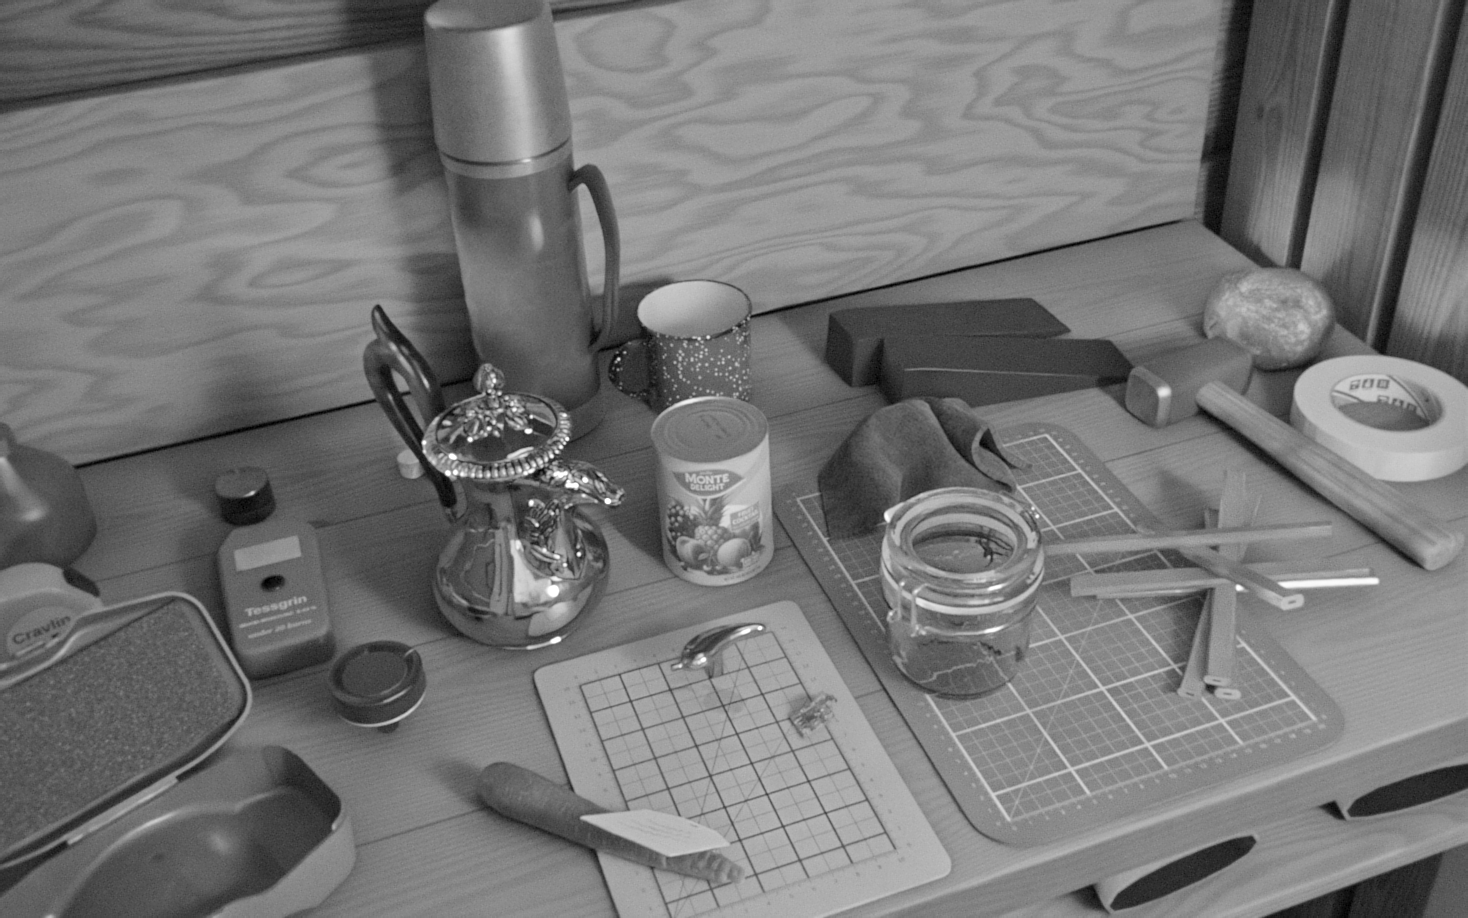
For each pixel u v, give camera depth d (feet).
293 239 3.704
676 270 4.126
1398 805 3.410
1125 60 4.267
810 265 4.268
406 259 3.835
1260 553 3.352
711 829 2.766
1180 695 2.998
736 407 3.317
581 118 3.795
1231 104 4.601
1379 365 3.801
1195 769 2.840
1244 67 4.543
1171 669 3.058
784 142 4.030
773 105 3.961
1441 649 3.083
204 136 3.498
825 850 2.721
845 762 2.890
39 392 3.688
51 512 3.416
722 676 3.095
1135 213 4.574
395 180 3.713
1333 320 3.951
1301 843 3.354
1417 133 3.804
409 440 3.237
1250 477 3.579
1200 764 2.850
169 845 2.711
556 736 2.978
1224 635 3.036
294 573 3.305
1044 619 3.196
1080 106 4.297
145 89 3.404
